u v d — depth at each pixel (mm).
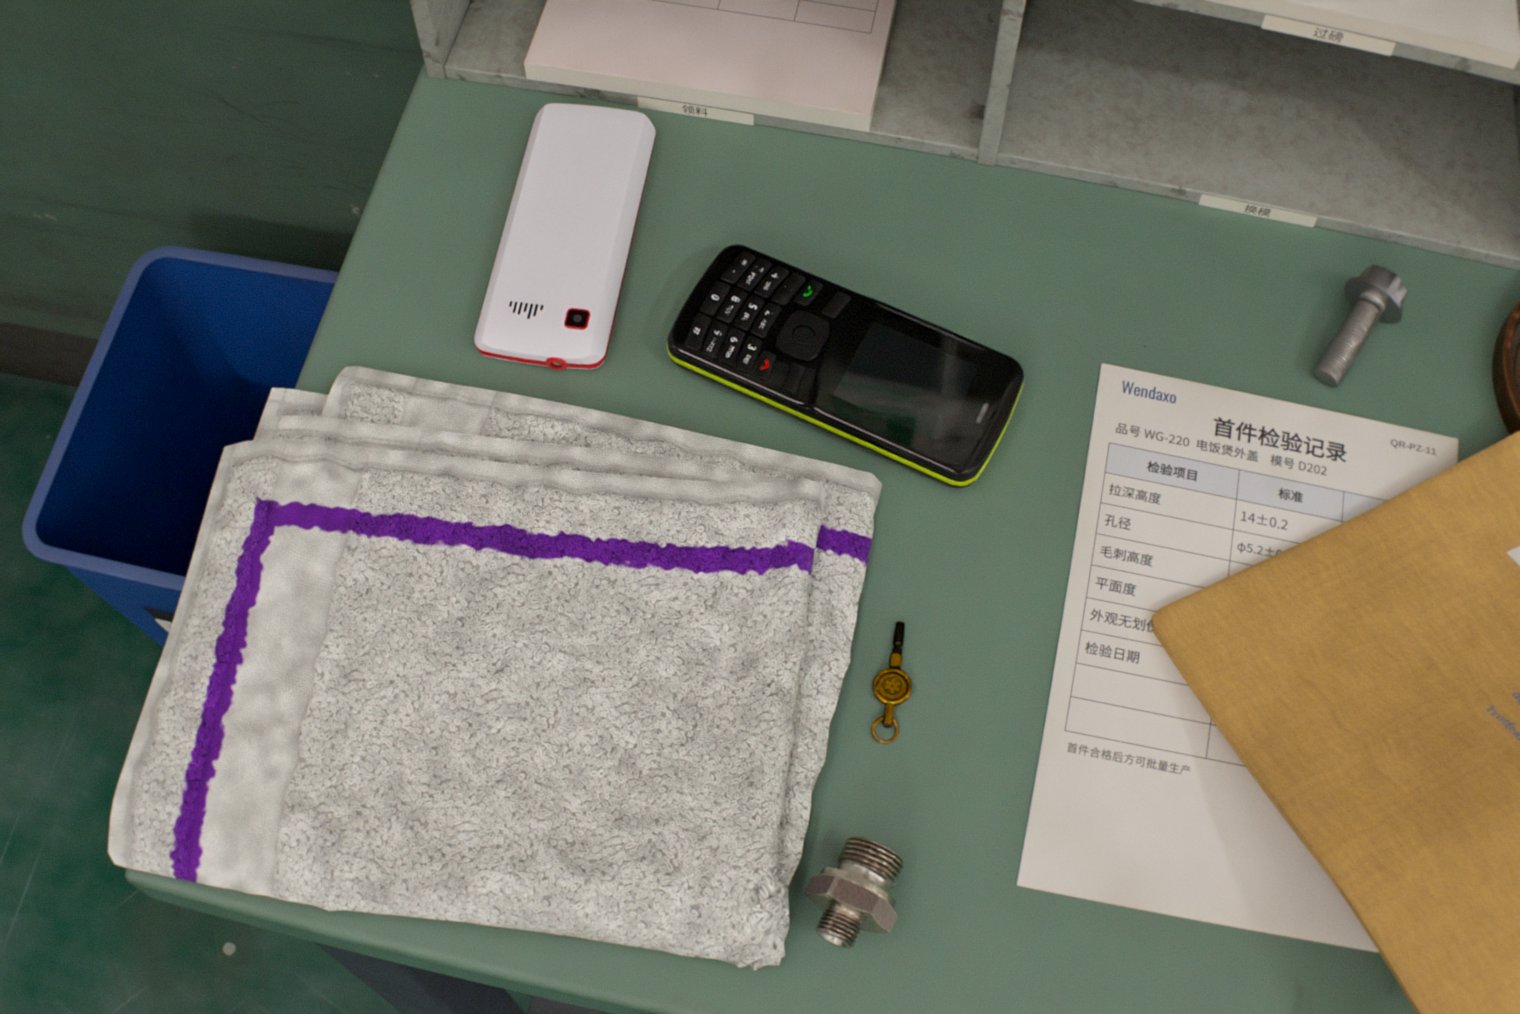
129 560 1326
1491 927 493
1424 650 569
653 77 687
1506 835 509
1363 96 696
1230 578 598
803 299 640
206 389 1416
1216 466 623
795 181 686
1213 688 572
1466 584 585
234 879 548
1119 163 679
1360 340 633
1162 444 628
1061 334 651
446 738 563
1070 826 562
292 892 545
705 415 637
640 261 669
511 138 698
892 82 699
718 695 569
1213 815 562
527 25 716
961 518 616
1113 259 667
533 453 616
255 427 1493
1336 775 541
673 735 563
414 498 604
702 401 639
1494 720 543
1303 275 663
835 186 684
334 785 556
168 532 1386
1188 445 627
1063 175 684
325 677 574
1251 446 627
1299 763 547
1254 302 657
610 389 642
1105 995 536
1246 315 654
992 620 598
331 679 573
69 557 1165
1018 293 660
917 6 718
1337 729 553
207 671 575
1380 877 511
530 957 546
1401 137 686
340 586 589
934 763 574
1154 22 714
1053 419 634
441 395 634
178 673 578
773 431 633
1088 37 710
